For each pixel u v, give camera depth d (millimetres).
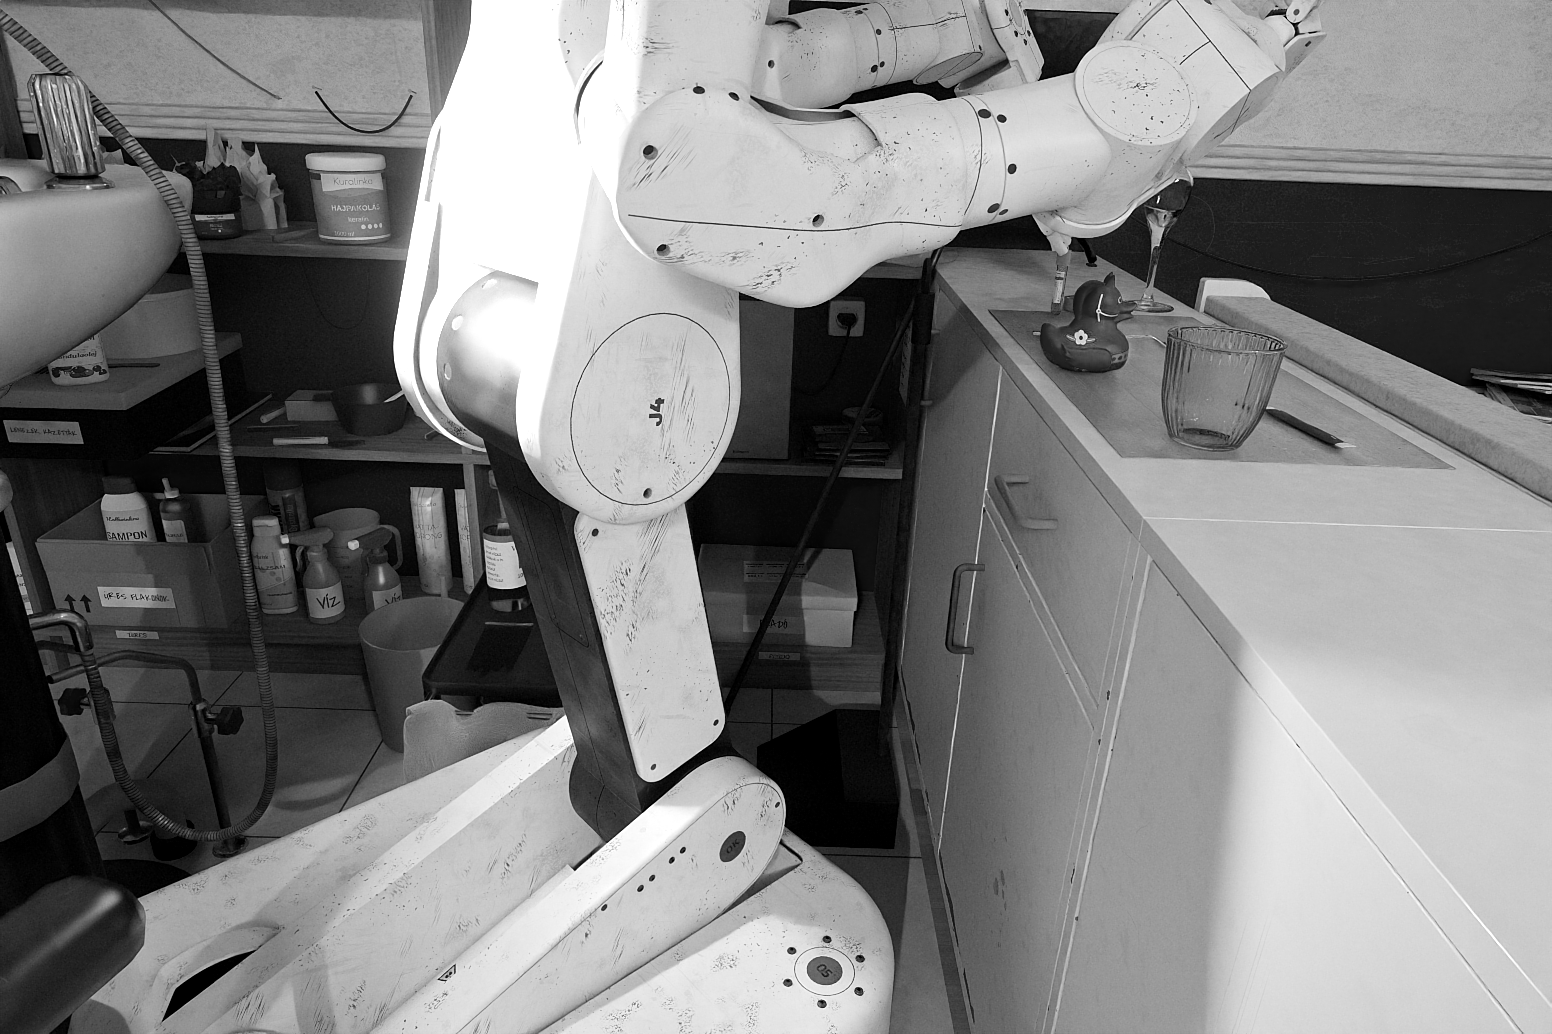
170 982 782
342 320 1875
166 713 1770
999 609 1081
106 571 1788
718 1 472
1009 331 1172
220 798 1434
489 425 685
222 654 1884
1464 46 1682
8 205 806
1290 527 670
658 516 684
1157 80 609
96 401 1511
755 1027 785
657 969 833
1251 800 521
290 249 1559
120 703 1792
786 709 1848
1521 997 333
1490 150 1747
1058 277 1240
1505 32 1673
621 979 831
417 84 1714
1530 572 618
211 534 2011
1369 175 1754
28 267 830
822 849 1515
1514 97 1713
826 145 561
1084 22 1567
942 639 1409
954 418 1376
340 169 1522
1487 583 602
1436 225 1797
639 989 814
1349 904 433
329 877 914
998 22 1041
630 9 483
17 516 1748
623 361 619
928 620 1530
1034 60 1088
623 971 829
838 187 535
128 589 1811
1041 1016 873
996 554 1104
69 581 1804
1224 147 1736
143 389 1561
